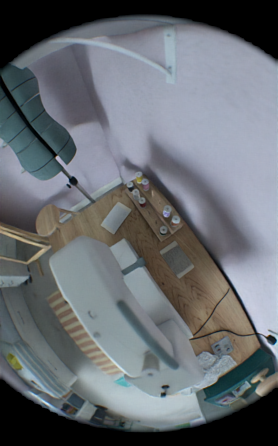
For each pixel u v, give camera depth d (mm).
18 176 594
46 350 731
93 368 763
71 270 176
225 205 240
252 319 307
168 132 250
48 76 192
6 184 548
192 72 82
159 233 444
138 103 245
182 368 108
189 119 172
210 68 58
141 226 472
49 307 1051
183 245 437
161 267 422
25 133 215
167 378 101
